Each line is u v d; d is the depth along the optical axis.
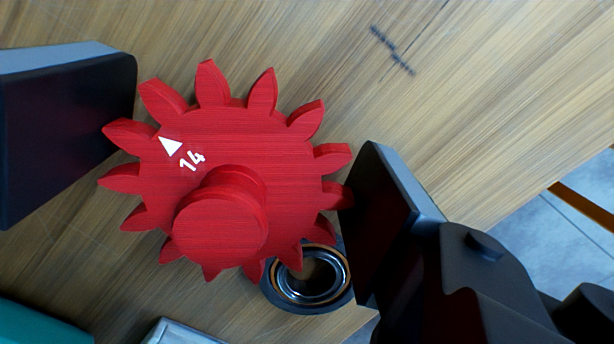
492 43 0.085
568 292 1.371
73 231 0.107
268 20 0.081
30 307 0.120
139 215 0.078
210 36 0.082
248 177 0.071
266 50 0.084
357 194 0.080
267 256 0.085
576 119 0.095
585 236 1.246
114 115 0.073
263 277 0.109
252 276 0.088
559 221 1.215
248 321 0.128
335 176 0.101
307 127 0.069
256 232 0.062
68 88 0.055
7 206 0.050
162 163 0.072
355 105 0.091
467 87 0.090
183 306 0.124
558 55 0.087
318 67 0.086
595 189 1.158
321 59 0.085
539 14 0.083
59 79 0.052
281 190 0.076
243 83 0.087
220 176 0.068
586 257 1.291
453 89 0.090
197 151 0.071
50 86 0.051
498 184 0.104
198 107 0.068
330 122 0.093
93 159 0.070
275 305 0.115
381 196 0.067
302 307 0.117
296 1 0.079
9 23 0.081
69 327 0.117
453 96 0.091
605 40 0.086
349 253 0.074
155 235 0.109
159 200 0.076
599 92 0.092
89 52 0.064
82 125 0.062
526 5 0.082
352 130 0.094
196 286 0.119
